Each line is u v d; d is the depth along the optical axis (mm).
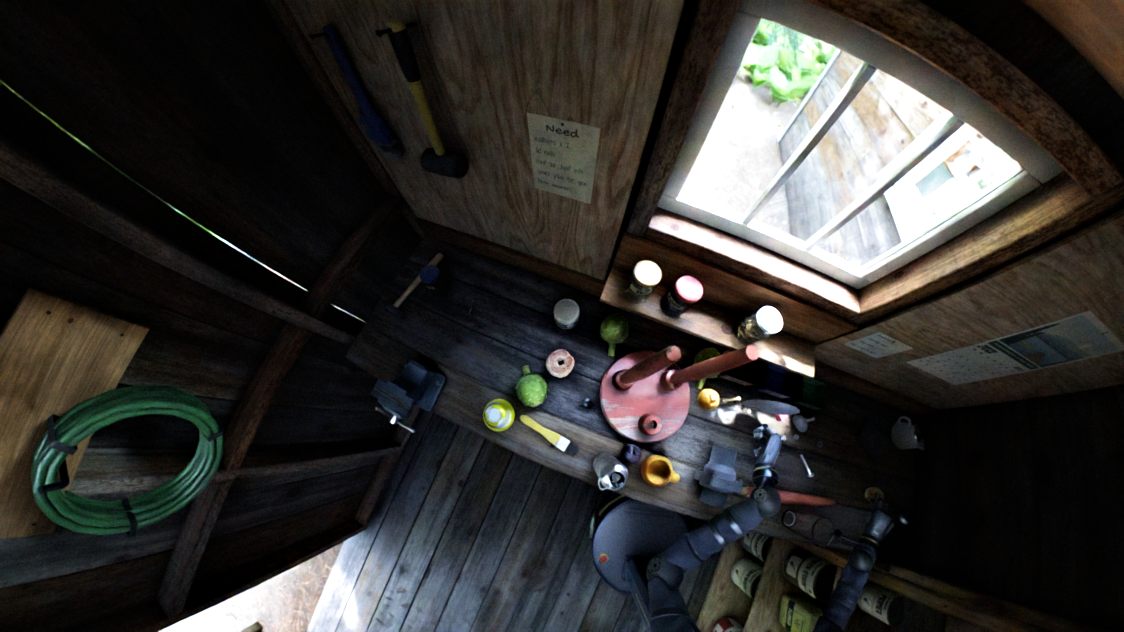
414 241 1169
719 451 692
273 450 704
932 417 697
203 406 371
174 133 290
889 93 1227
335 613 989
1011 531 297
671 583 465
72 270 186
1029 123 120
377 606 1053
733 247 579
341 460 963
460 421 789
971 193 1720
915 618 402
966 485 480
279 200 560
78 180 169
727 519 496
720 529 491
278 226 581
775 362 663
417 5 299
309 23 347
